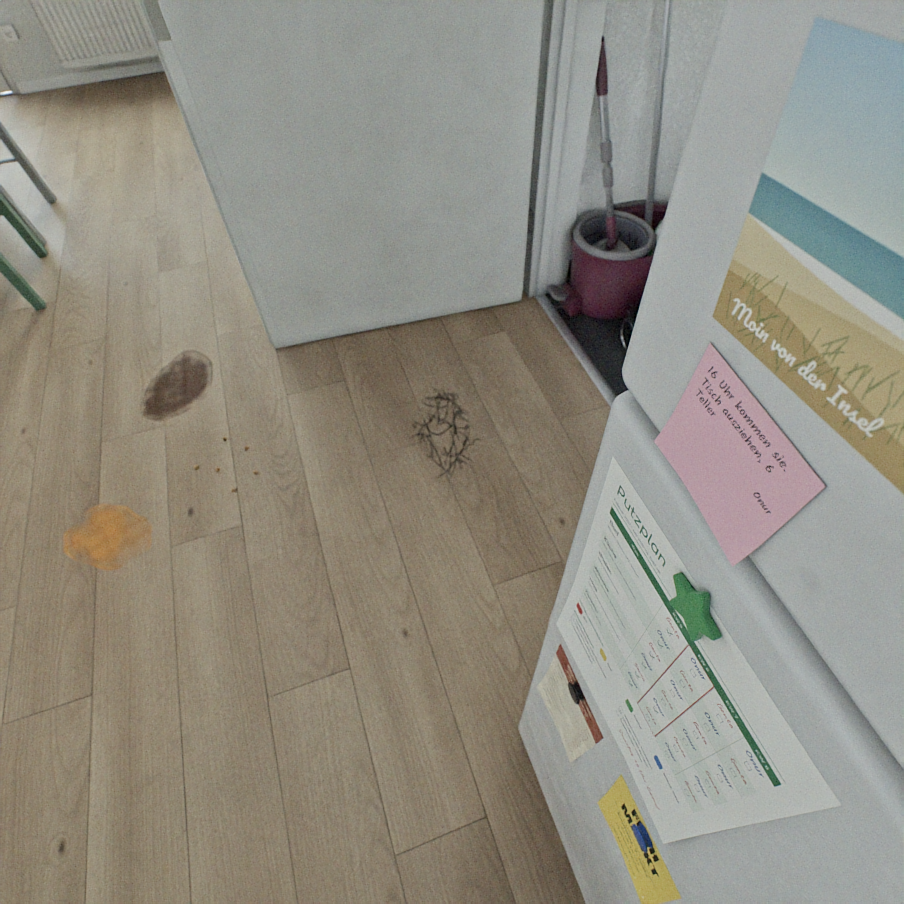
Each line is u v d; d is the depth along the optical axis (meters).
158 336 2.012
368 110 1.434
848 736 0.236
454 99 1.467
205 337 2.002
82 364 1.936
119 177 2.715
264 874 1.073
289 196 1.552
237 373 1.889
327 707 1.254
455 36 1.355
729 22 0.189
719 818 0.372
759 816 0.321
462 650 1.323
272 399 1.815
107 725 1.240
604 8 1.416
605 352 1.905
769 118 0.185
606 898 0.808
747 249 0.210
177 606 1.403
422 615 1.377
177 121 3.072
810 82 0.168
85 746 1.215
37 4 3.007
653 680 0.413
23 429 1.765
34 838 1.115
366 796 1.148
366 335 1.985
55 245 2.379
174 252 2.322
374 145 1.505
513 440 1.691
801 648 0.256
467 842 1.097
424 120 1.488
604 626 0.482
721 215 0.218
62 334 2.033
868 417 0.181
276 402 1.806
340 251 1.723
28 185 2.694
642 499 0.350
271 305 1.807
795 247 0.190
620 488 0.375
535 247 1.918
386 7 1.275
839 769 0.244
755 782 0.315
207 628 1.368
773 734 0.284
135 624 1.378
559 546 1.479
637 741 0.482
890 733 0.210
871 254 0.165
